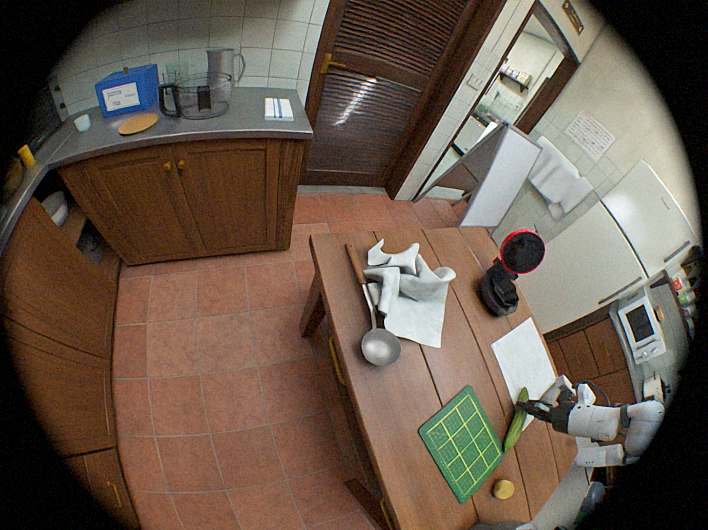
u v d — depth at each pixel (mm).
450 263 634
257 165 789
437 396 403
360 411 353
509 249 586
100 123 473
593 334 986
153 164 594
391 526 267
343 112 1341
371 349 423
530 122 1546
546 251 1260
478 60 963
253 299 1183
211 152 669
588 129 1064
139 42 431
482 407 407
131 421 602
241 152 719
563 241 1129
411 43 969
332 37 867
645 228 579
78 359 447
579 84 972
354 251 527
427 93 1311
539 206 1705
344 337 426
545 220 1667
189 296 1065
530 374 491
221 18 529
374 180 1994
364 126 1472
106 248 915
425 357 448
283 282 1296
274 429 849
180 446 645
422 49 1021
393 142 1666
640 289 798
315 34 737
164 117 574
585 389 259
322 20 680
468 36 889
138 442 560
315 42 773
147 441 586
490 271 606
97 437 371
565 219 1472
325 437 891
